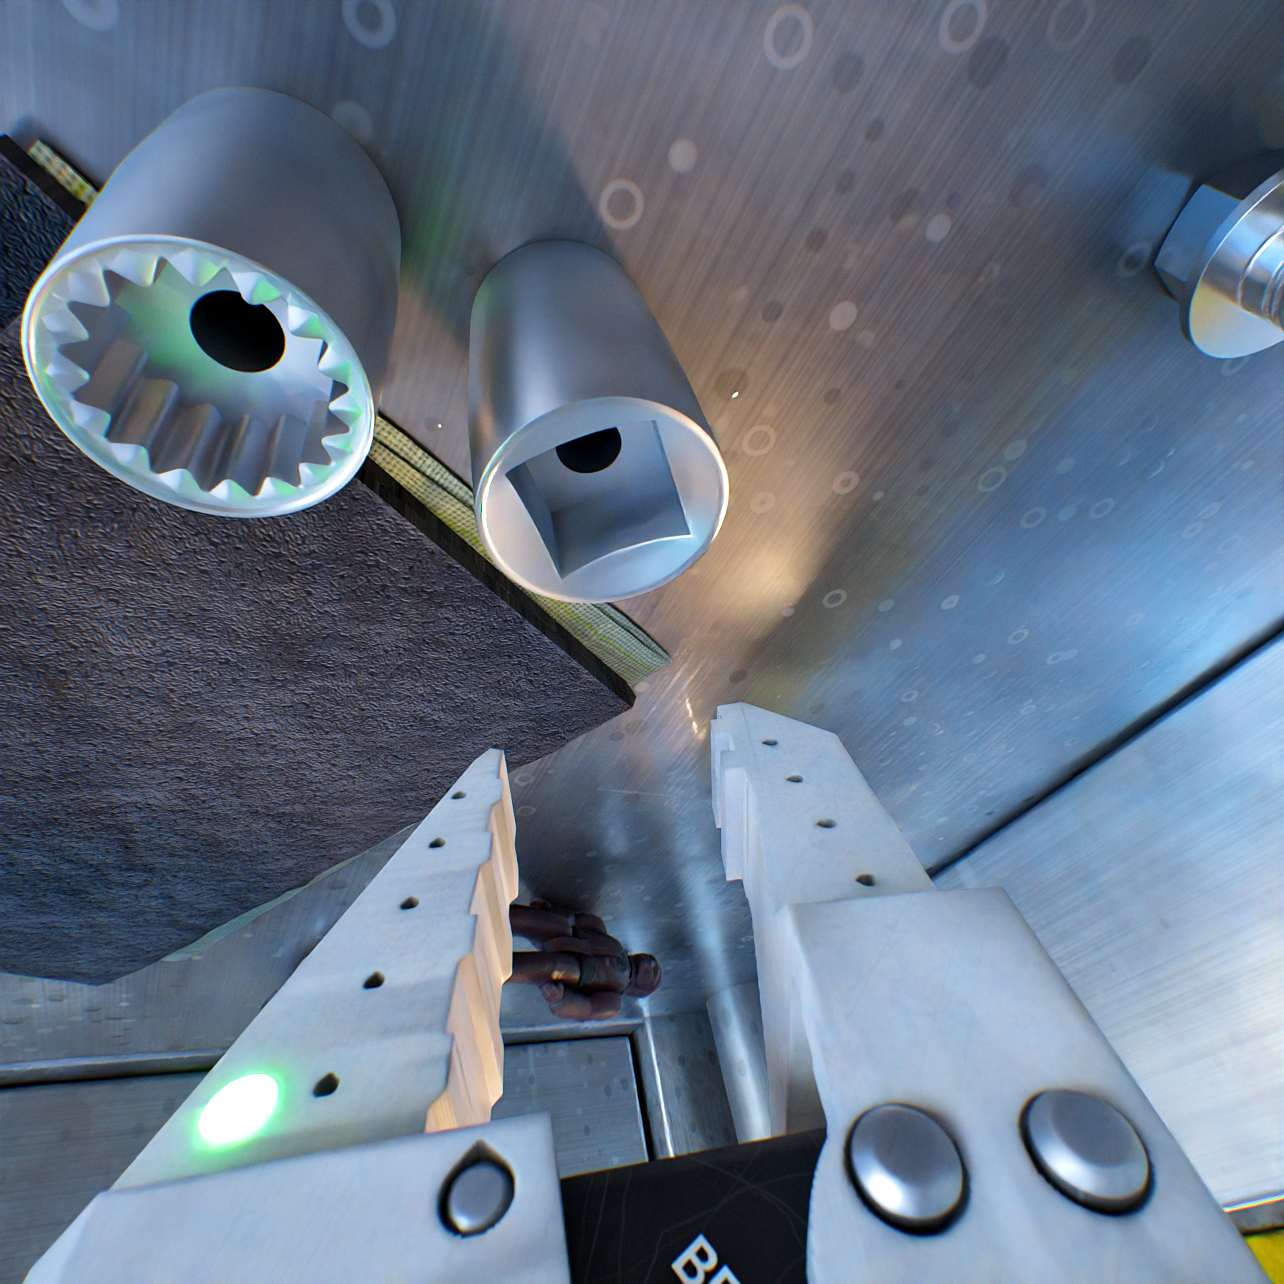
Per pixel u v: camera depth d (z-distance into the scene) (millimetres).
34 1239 263
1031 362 139
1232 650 236
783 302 120
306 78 88
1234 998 224
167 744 152
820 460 146
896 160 108
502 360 86
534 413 75
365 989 64
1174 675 240
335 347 67
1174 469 168
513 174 99
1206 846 237
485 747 175
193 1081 313
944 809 280
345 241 74
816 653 192
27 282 92
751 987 391
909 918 54
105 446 69
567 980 246
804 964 51
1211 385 152
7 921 188
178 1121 54
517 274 99
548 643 153
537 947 257
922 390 139
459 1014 65
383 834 194
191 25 83
